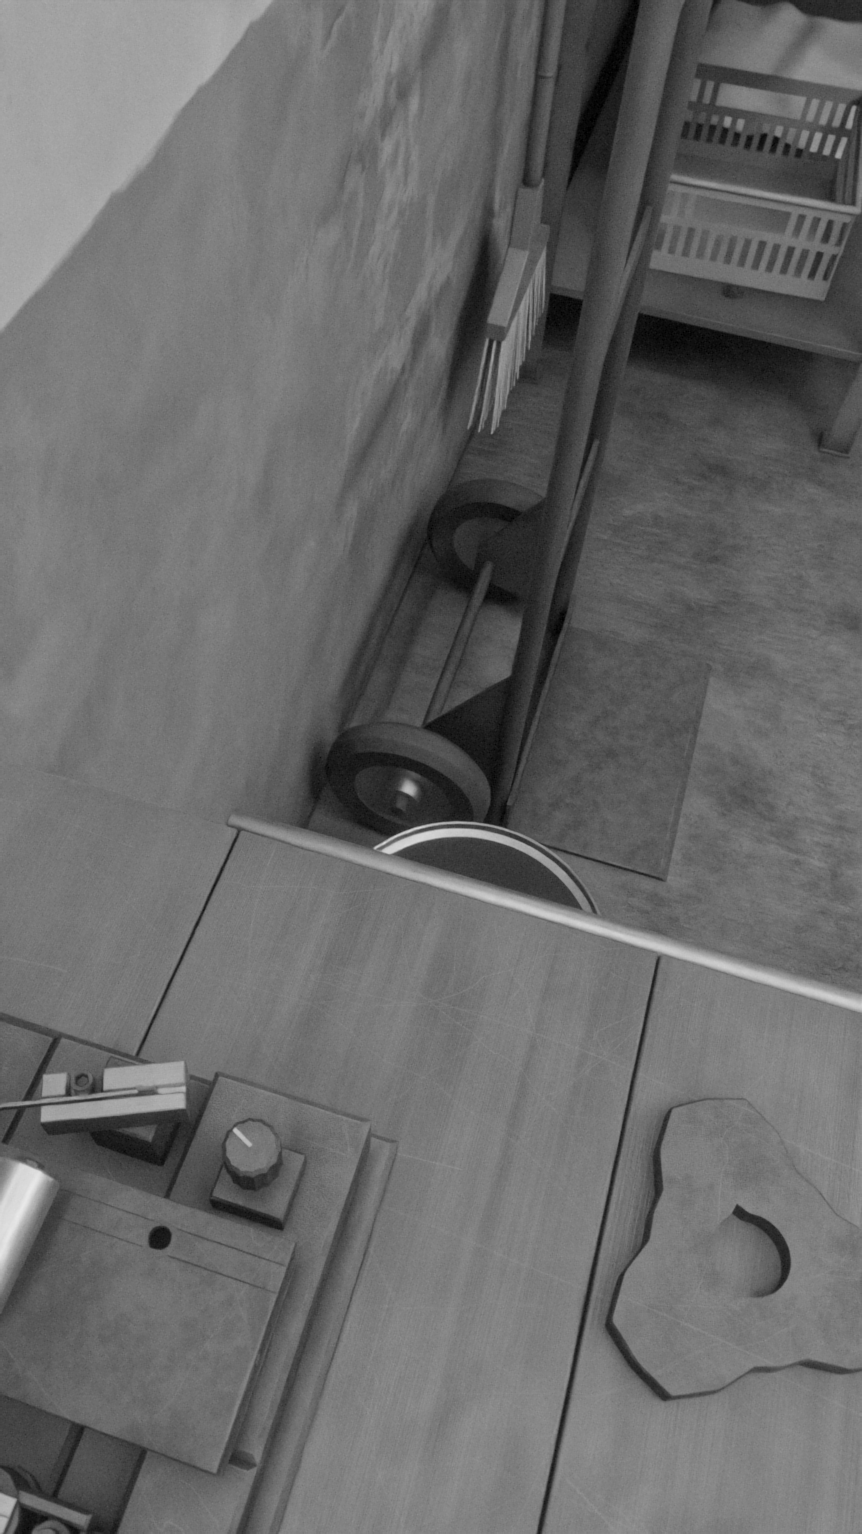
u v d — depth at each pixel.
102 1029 0.413
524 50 1.471
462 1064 0.412
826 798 1.523
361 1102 0.403
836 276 1.852
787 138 2.058
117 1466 0.316
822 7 2.360
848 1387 0.362
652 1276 0.368
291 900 0.444
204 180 0.687
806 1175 0.397
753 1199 0.382
